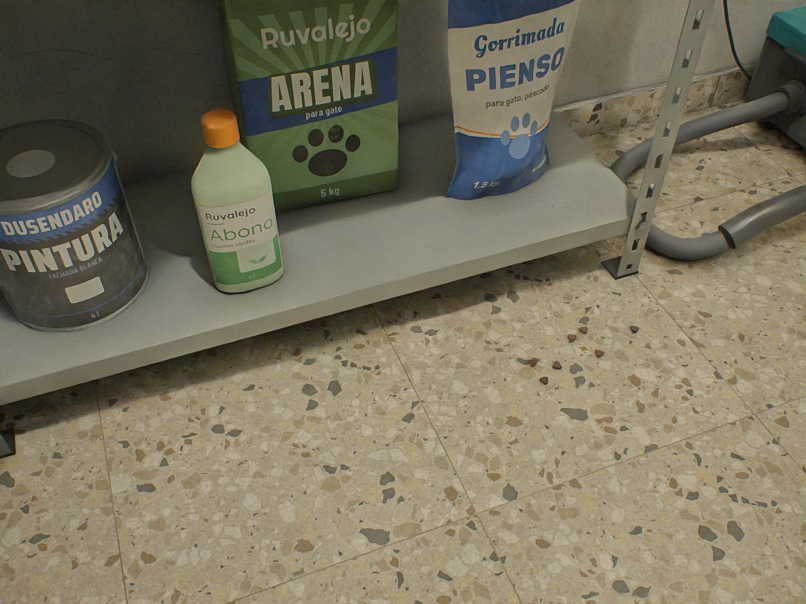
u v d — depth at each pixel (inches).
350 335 44.61
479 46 39.18
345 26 38.09
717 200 53.10
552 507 37.02
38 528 36.30
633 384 42.14
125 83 43.39
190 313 39.30
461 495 37.47
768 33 55.26
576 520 36.55
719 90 60.19
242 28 36.79
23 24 39.45
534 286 47.36
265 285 40.44
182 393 41.75
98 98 43.41
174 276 41.16
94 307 38.02
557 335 44.60
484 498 37.36
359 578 34.61
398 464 38.67
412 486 37.81
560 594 34.09
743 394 41.66
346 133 42.25
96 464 38.71
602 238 44.86
